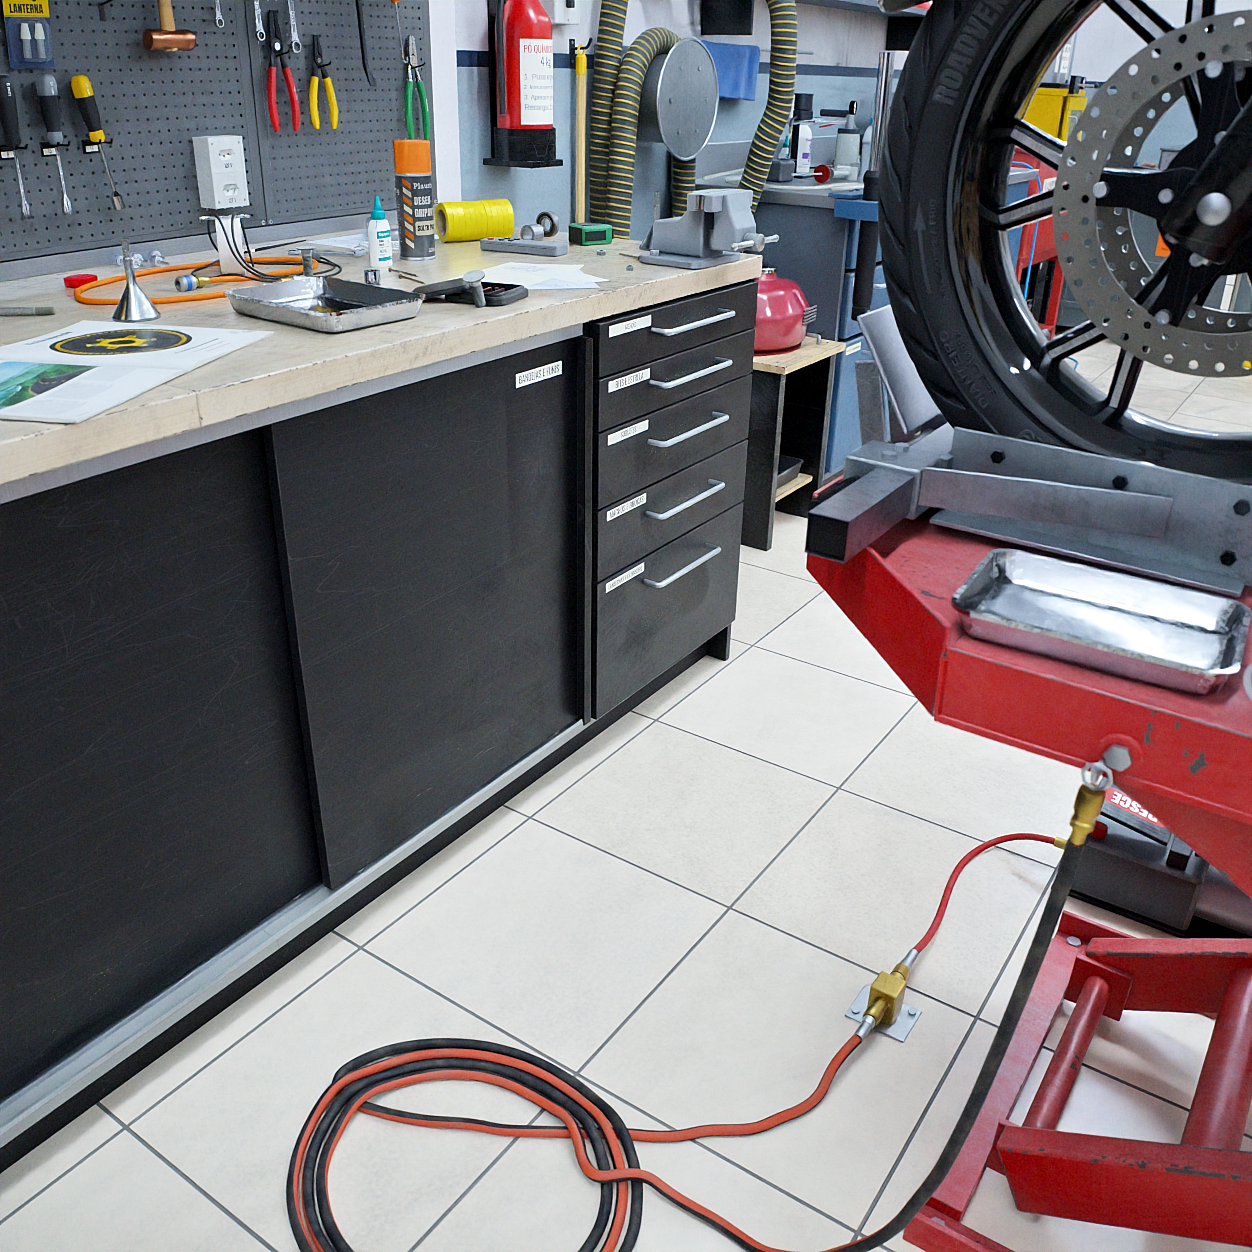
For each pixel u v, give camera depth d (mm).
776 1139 1387
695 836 1940
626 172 2850
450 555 1630
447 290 1615
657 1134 1374
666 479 2036
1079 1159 1203
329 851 1585
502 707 1846
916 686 970
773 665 2499
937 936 1724
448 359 1504
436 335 1453
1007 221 1085
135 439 1132
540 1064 1471
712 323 2020
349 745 1560
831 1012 1580
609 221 2900
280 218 2174
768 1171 1345
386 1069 1463
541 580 1839
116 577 1213
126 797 1303
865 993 1608
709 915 1759
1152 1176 1155
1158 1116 1420
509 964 1653
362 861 1653
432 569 1605
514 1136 1378
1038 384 1092
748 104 3527
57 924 1268
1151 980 1508
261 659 1422
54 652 1174
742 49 3292
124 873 1330
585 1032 1539
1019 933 1732
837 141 4044
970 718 923
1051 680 869
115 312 1491
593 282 1800
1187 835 946
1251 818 814
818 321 3180
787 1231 1273
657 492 2022
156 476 1221
